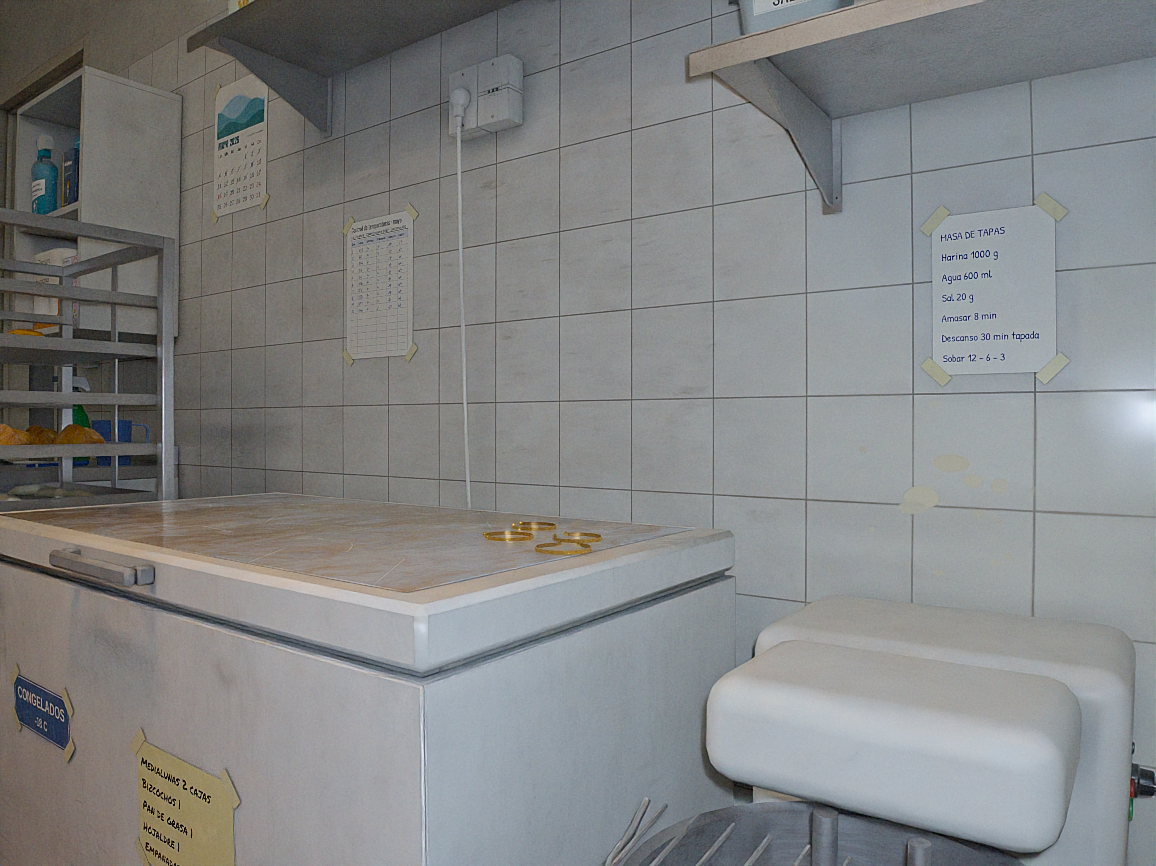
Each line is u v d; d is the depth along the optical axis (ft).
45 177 7.218
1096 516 3.152
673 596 3.314
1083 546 3.178
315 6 4.883
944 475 3.489
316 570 2.661
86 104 6.497
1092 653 2.581
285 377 6.248
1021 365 3.304
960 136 3.437
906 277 3.577
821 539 3.810
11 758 3.904
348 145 5.804
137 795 3.109
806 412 3.850
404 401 5.462
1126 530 3.091
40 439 5.524
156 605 3.079
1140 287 3.058
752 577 4.013
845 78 3.299
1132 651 2.794
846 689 2.272
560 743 2.657
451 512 4.453
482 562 2.835
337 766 2.366
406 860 2.196
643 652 3.083
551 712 2.617
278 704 2.535
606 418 4.514
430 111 5.313
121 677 3.166
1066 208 3.204
